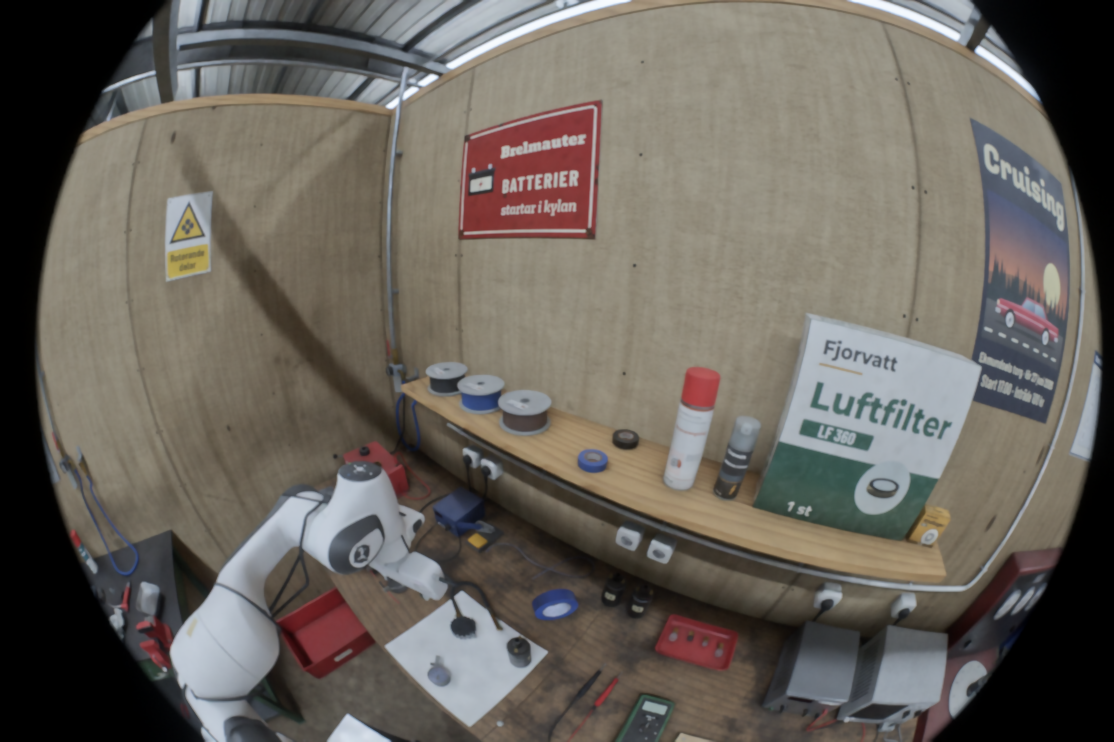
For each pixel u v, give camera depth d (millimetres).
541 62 679
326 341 1170
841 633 420
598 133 655
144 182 284
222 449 771
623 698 479
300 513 325
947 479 338
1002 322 224
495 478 1094
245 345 852
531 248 839
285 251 929
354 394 1329
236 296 787
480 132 844
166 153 329
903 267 376
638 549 861
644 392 749
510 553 959
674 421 721
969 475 293
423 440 1436
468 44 3185
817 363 418
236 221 713
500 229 879
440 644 592
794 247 501
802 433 449
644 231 664
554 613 727
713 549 721
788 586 604
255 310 869
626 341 747
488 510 1150
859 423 386
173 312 551
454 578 827
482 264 953
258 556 247
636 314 719
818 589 547
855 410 389
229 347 791
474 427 781
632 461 679
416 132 1027
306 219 969
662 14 474
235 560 207
